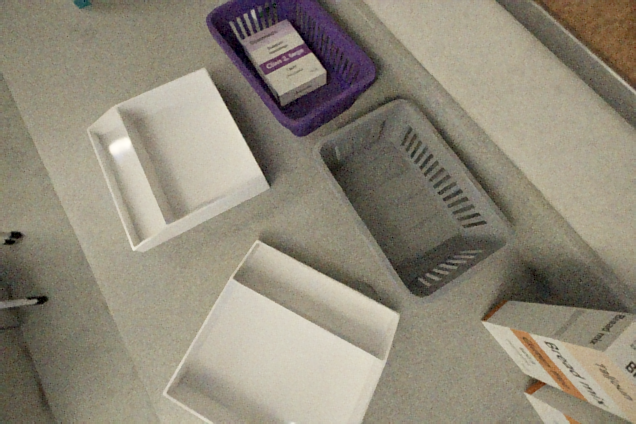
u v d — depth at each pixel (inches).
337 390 13.45
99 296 49.33
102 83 18.09
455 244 15.37
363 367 13.71
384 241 15.39
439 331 14.27
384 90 17.32
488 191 14.42
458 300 14.67
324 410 13.23
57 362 46.56
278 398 13.35
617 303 11.57
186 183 16.19
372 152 16.80
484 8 10.19
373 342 13.97
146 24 19.37
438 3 11.64
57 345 47.24
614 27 7.31
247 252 15.28
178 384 13.09
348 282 14.88
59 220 52.89
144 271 15.00
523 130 11.58
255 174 16.36
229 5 16.04
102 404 45.00
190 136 16.99
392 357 13.95
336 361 13.78
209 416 12.04
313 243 15.43
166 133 17.03
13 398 41.25
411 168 16.50
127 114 16.60
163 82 18.12
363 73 15.68
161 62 18.53
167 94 16.77
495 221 13.06
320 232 15.59
